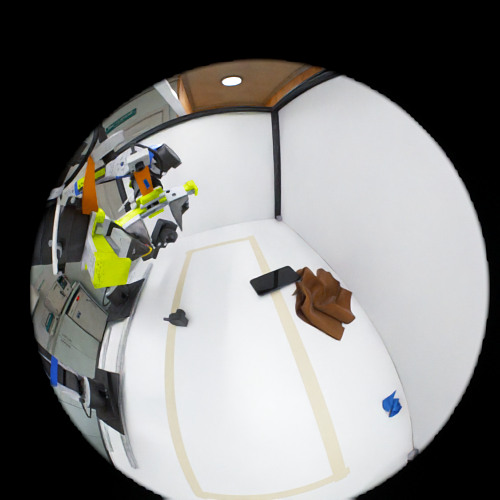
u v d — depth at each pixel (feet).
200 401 0.595
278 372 0.733
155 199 0.496
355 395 0.532
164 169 0.470
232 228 2.210
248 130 1.052
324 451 0.297
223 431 0.462
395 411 0.275
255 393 0.648
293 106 0.472
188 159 1.210
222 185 1.747
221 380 0.706
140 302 1.173
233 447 0.381
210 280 1.328
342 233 1.038
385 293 0.709
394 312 0.630
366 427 0.327
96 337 2.701
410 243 0.411
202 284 1.297
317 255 1.528
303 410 0.544
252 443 0.408
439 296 0.242
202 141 1.037
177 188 0.544
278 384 0.680
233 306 1.099
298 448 0.356
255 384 0.688
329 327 0.865
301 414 0.527
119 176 0.292
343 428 0.389
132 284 1.206
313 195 1.232
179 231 2.111
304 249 1.623
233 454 0.340
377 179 0.441
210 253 1.685
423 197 0.184
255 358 0.807
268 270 1.374
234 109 0.629
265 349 0.846
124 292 1.039
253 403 0.603
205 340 0.900
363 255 0.867
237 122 0.891
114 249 0.208
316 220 1.369
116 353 0.716
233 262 1.505
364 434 0.291
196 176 1.489
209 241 1.938
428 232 0.251
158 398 0.550
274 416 0.538
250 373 0.739
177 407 0.537
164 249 1.993
